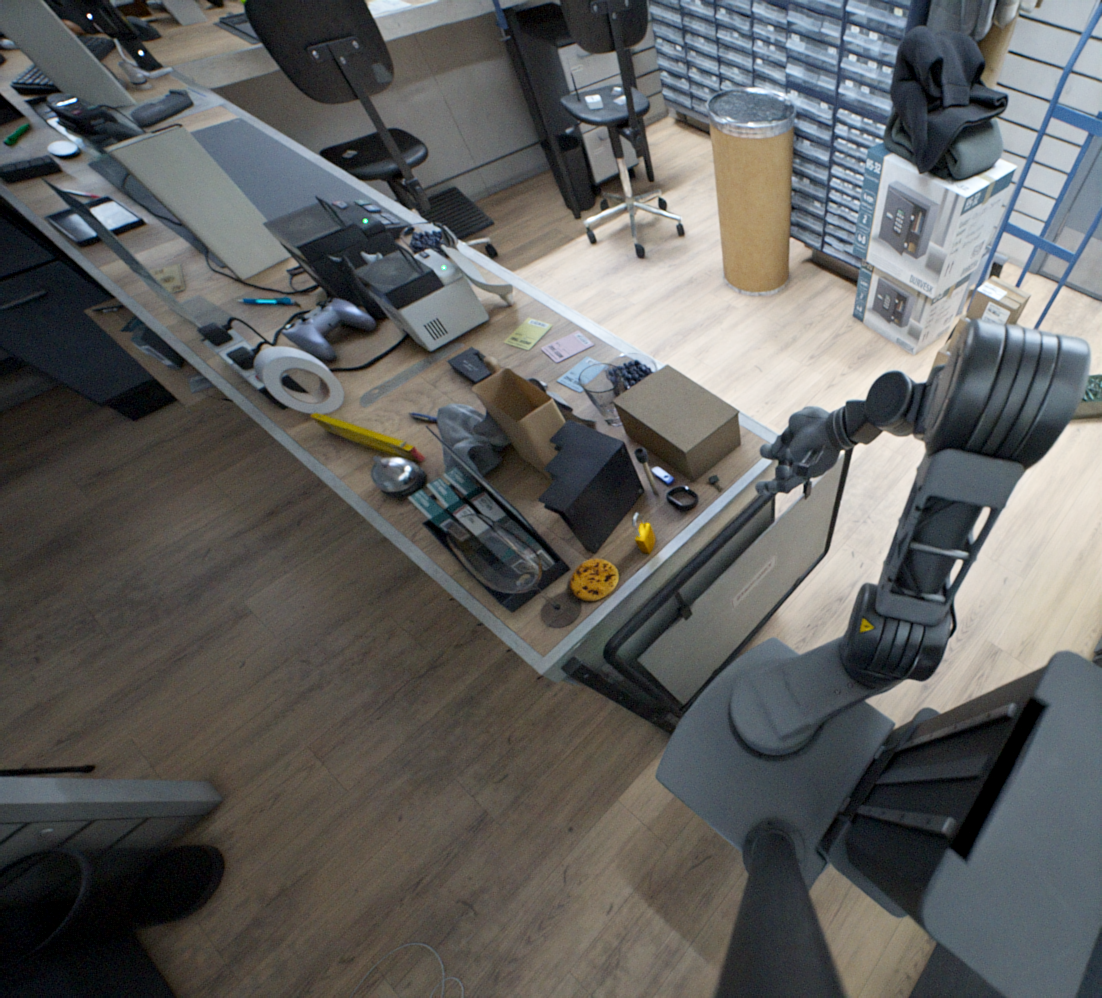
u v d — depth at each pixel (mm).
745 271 2286
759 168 1906
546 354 945
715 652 1203
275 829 1278
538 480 807
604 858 1281
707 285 2412
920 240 1827
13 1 1127
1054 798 247
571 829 1308
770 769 597
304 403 819
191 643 1490
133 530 1656
